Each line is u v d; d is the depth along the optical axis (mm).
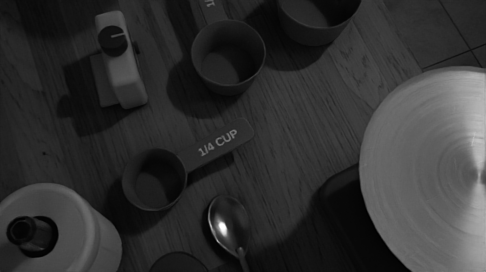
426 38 1604
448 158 330
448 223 316
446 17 1631
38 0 563
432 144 333
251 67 537
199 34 507
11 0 562
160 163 499
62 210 363
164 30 553
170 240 478
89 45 545
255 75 493
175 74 536
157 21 557
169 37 550
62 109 520
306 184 499
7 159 501
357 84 536
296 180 500
